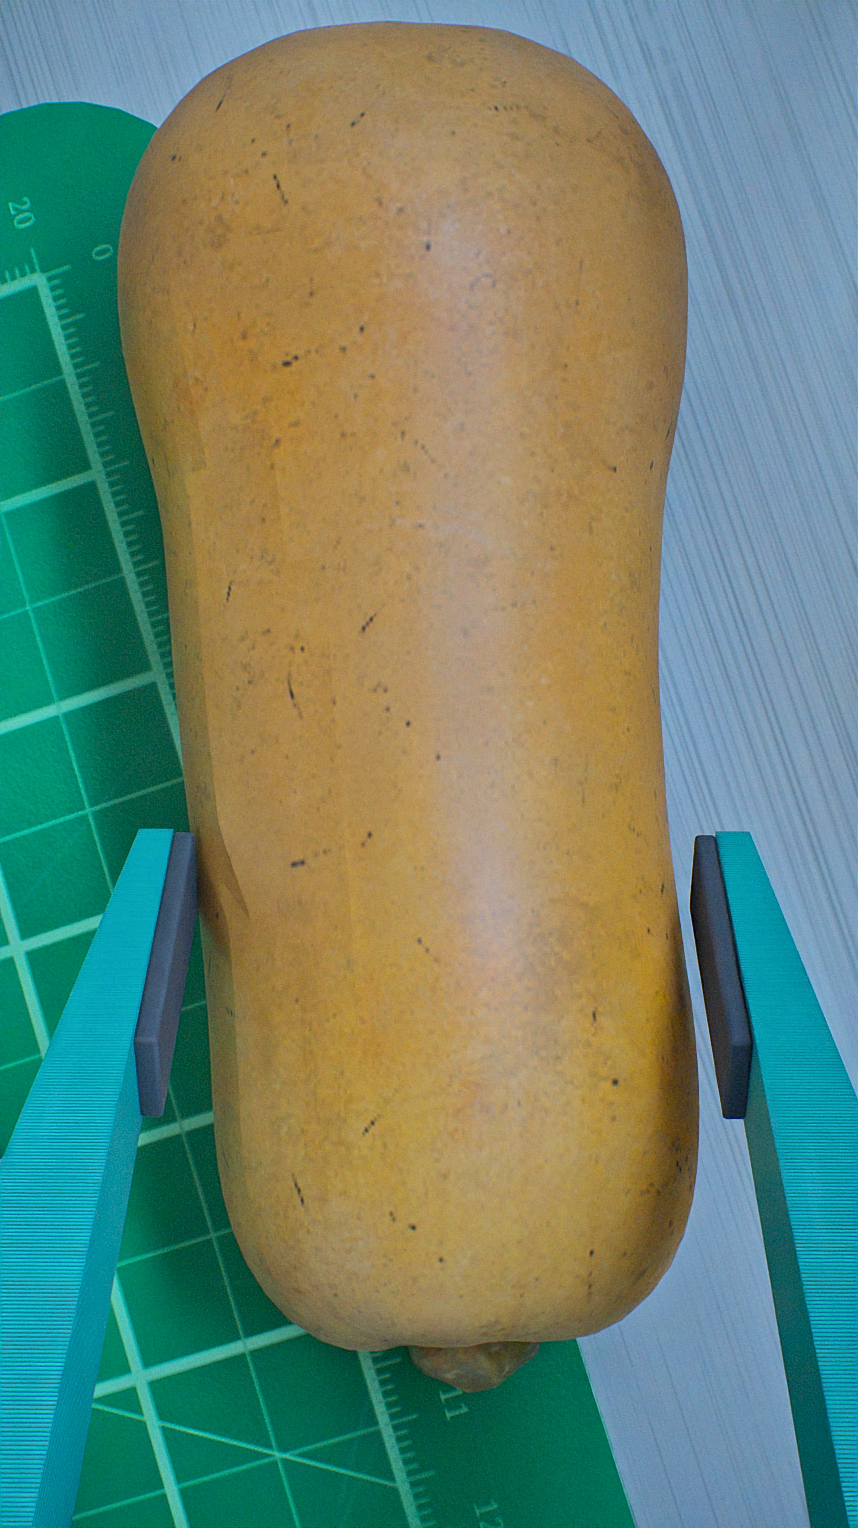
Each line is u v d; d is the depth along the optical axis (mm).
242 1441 238
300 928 197
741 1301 234
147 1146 243
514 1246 192
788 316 244
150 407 209
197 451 204
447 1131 191
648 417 206
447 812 193
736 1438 233
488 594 195
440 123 193
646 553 207
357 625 195
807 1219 163
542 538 197
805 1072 178
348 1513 235
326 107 195
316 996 195
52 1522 146
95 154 256
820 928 237
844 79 246
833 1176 167
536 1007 193
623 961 198
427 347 193
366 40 199
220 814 204
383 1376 236
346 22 256
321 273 193
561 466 198
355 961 194
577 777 197
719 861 206
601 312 199
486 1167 191
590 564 200
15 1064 246
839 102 246
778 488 242
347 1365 237
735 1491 232
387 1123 192
